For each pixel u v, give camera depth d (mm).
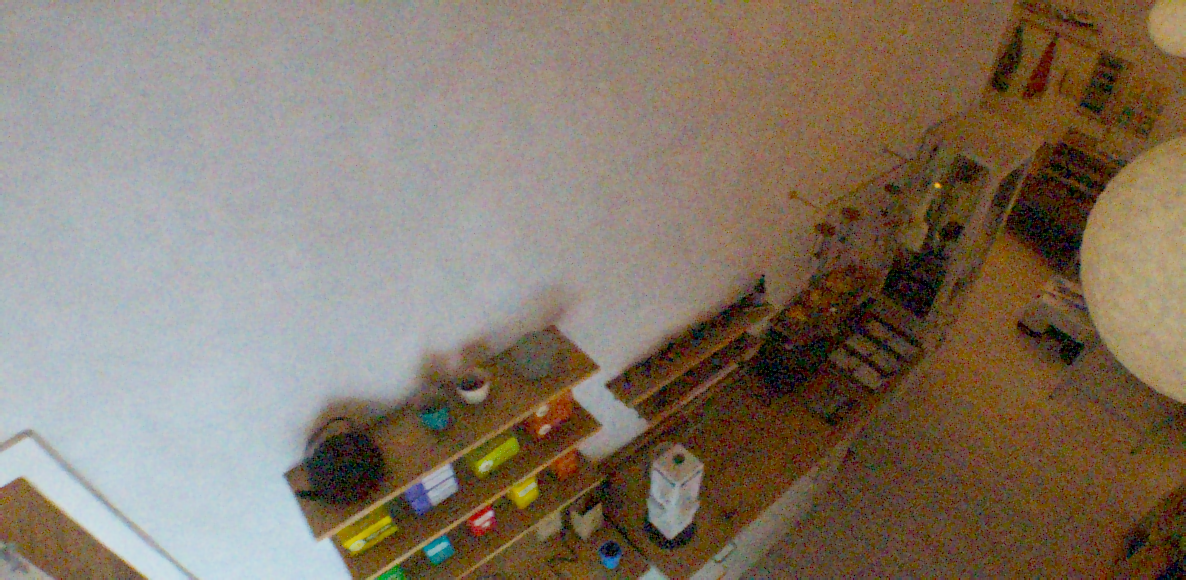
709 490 2179
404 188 1041
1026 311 4095
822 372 2626
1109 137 5374
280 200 884
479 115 1062
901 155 2555
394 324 1201
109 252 719
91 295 727
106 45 579
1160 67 4642
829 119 1941
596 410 1967
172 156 721
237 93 742
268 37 728
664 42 1261
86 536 2679
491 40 985
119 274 746
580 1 1057
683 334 2082
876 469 3328
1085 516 3088
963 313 4366
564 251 1439
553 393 1392
